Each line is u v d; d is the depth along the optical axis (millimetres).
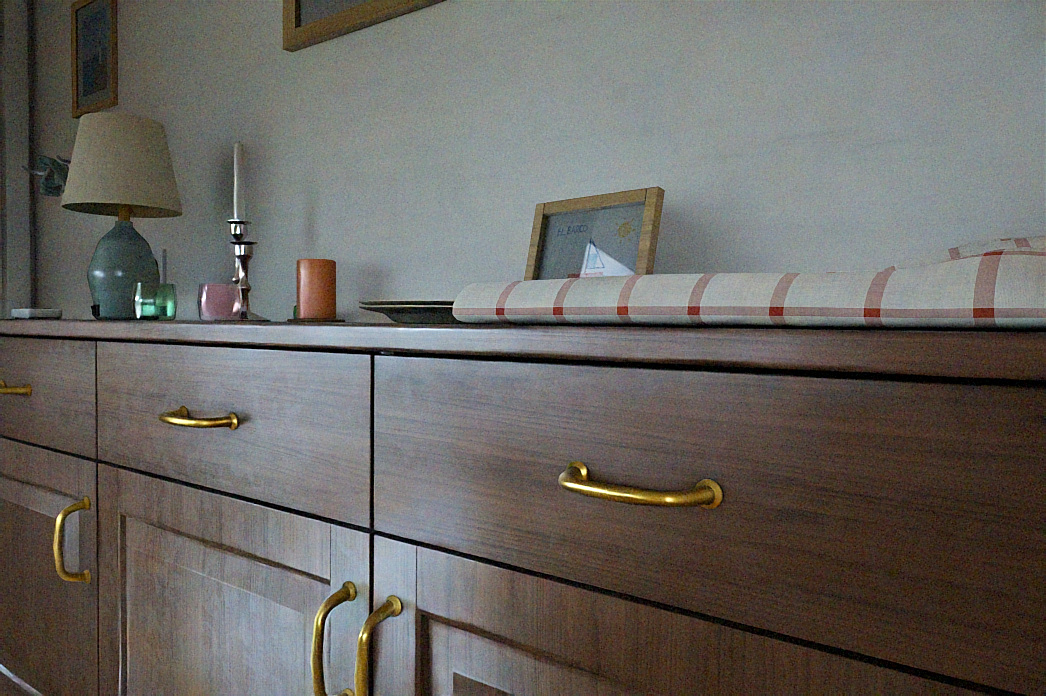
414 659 725
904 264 756
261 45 1617
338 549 790
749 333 511
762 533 519
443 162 1306
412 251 1356
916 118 865
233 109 1685
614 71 1100
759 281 533
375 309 838
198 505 953
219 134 1720
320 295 1344
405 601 731
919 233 865
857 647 483
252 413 878
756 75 975
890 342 458
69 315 2208
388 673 747
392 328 719
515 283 673
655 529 568
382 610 725
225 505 916
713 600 541
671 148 1048
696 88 1025
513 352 632
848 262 912
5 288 2263
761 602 520
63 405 1185
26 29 2272
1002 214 816
